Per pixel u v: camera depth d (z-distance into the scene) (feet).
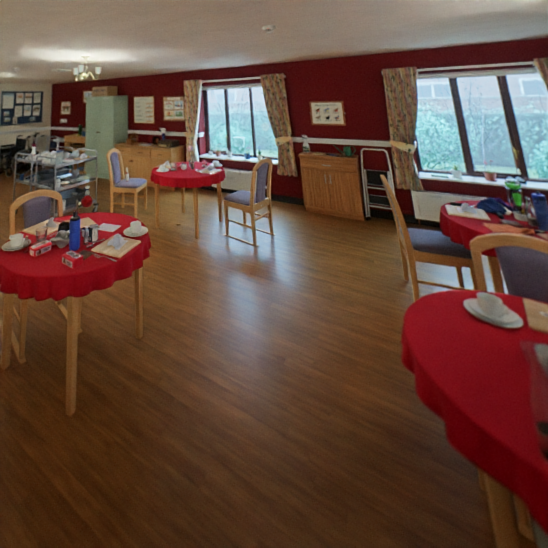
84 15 6.942
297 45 12.090
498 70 13.112
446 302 4.894
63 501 4.544
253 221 12.267
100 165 23.660
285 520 4.264
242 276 10.096
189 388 6.253
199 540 4.098
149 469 4.904
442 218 8.420
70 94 29.498
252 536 4.119
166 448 5.191
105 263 6.404
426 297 5.025
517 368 3.702
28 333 7.894
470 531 4.100
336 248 11.726
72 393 5.832
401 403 5.813
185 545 4.056
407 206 13.981
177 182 13.177
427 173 14.220
